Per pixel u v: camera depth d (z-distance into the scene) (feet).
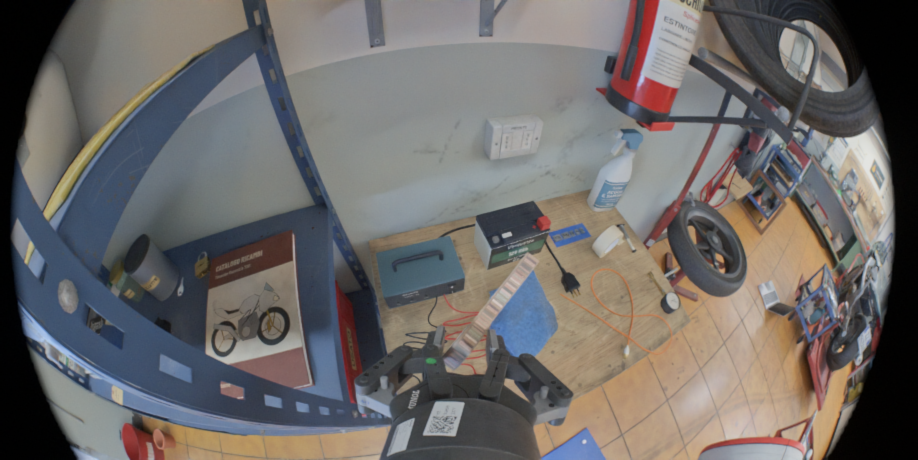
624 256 2.149
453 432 0.272
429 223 2.367
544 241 2.063
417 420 0.310
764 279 4.197
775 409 1.872
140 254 0.993
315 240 1.592
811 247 4.570
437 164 1.911
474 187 2.196
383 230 2.259
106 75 0.428
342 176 1.734
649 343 1.628
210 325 1.111
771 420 1.754
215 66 0.506
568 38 1.386
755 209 5.991
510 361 0.605
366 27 1.089
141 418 1.936
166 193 1.222
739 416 2.298
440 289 1.854
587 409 3.234
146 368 0.179
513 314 1.771
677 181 3.335
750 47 0.821
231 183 1.435
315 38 1.039
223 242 1.567
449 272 1.831
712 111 2.294
